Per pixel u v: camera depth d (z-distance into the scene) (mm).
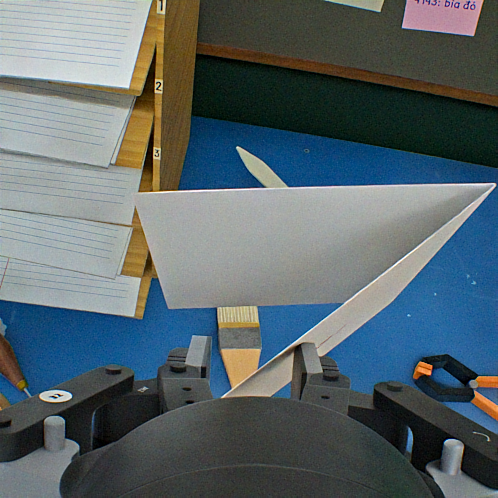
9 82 591
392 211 285
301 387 230
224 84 896
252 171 868
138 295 757
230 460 106
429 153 946
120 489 108
